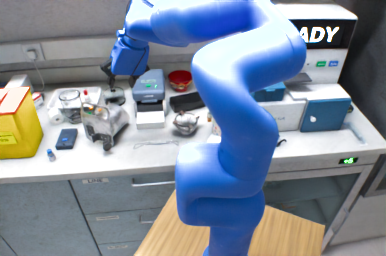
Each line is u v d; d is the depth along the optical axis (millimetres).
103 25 1260
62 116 1132
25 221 1120
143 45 761
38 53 1243
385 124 1168
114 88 1224
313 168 1104
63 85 1374
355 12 1301
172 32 458
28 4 1160
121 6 1218
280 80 407
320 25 954
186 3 403
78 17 1225
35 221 1126
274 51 372
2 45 1207
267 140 383
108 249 1315
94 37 1255
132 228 1226
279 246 777
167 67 1402
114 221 1179
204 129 1124
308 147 1049
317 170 1115
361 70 1302
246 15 437
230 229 573
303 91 1069
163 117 1128
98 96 1248
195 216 529
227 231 581
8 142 930
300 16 935
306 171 1111
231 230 571
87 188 1031
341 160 1092
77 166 968
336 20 949
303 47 390
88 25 1252
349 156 1052
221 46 358
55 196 1040
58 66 1356
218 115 361
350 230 1586
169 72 1420
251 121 352
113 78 844
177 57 1396
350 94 1401
